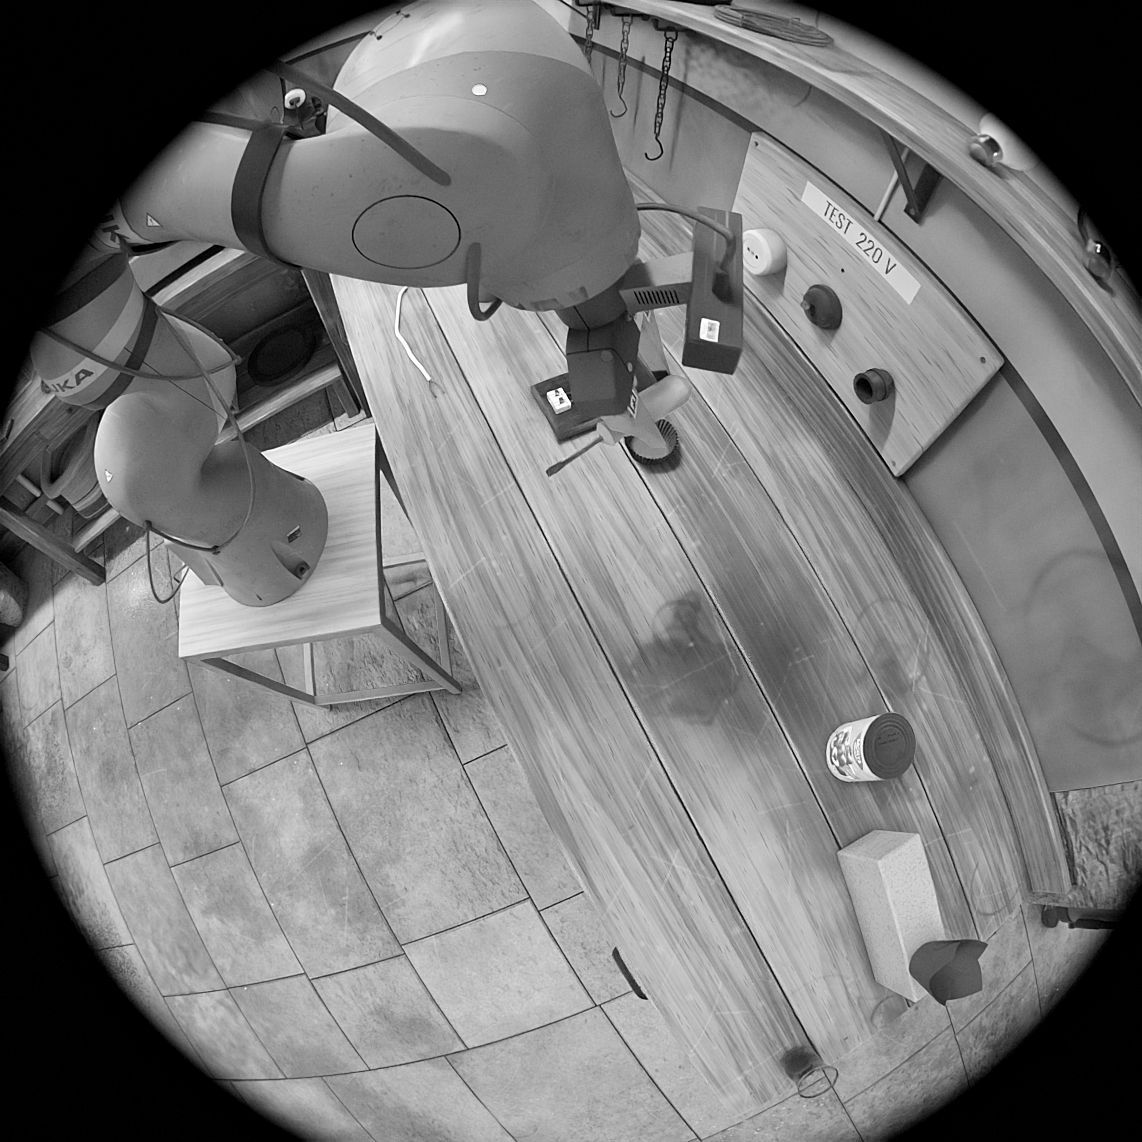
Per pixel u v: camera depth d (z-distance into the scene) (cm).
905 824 63.2
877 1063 115.8
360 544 86.1
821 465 78.5
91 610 149.4
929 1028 119.2
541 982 127.2
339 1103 104.4
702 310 27.8
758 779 64.9
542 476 75.5
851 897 59.6
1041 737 56.2
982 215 34.9
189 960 115.3
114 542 158.3
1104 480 36.4
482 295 83.4
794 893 60.4
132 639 147.9
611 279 27.3
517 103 14.7
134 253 18.2
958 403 50.7
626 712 66.8
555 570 71.6
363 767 143.1
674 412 79.7
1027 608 54.0
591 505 74.5
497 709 66.1
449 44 12.6
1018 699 59.7
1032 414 42.9
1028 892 59.0
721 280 26.9
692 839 62.4
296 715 146.4
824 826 63.2
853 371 65.0
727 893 60.4
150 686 143.8
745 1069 51.9
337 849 135.2
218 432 56.5
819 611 71.7
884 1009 54.3
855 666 69.6
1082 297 20.1
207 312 101.7
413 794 141.9
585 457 76.7
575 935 132.3
